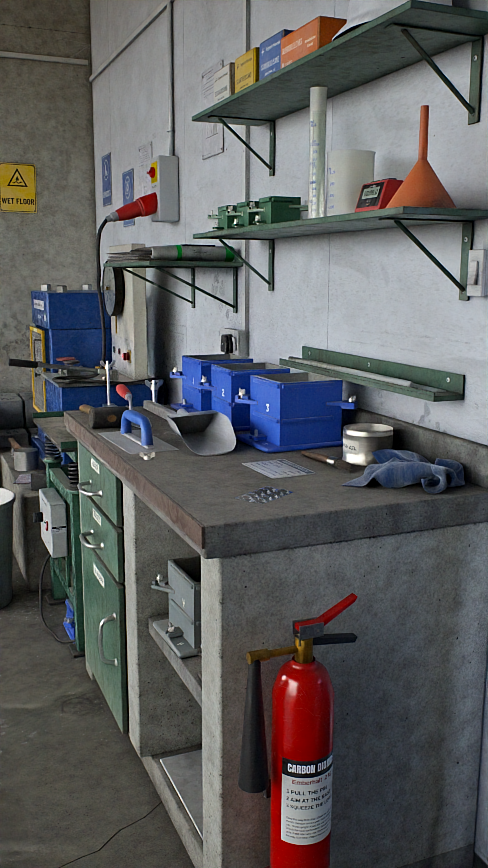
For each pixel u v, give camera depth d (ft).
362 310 6.650
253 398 6.688
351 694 5.067
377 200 5.435
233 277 9.109
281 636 4.791
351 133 6.611
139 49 11.904
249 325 8.843
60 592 10.442
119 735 7.439
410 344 6.053
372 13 4.945
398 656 5.157
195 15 9.691
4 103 14.274
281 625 4.777
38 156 14.649
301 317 7.677
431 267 5.747
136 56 12.070
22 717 7.732
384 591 5.023
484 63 5.085
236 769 4.836
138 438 6.657
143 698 6.599
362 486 5.281
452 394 5.484
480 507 5.156
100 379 11.060
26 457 11.837
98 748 7.233
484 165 5.155
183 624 6.015
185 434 6.767
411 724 5.301
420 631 5.190
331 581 4.858
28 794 6.584
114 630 6.963
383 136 6.186
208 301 9.971
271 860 4.774
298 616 4.812
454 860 5.678
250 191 8.564
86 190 15.079
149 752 6.709
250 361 8.028
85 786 6.693
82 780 6.772
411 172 5.089
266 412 6.480
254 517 4.595
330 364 6.814
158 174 10.558
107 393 10.565
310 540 4.711
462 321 5.471
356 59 5.634
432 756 5.422
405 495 5.069
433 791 5.483
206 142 9.604
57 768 6.935
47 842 6.027
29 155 14.588
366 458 5.843
